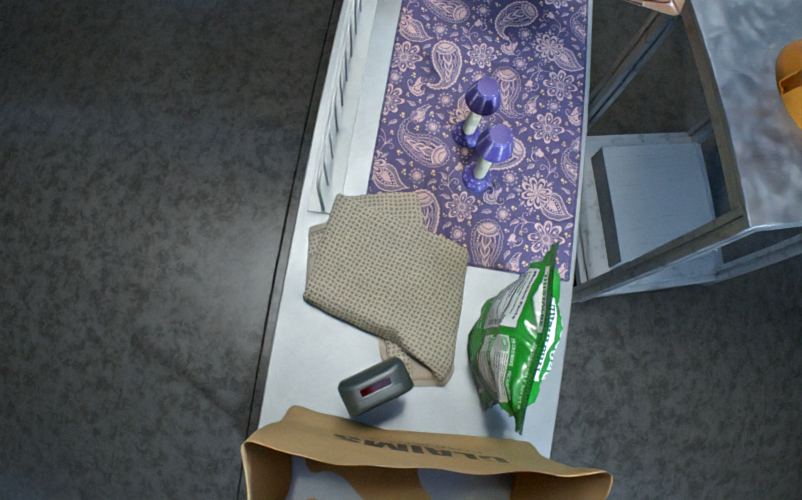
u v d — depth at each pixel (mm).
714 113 991
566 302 903
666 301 1918
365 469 842
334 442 585
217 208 1908
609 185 1719
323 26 2045
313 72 2010
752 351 1899
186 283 1859
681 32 2121
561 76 972
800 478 1811
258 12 2047
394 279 861
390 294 858
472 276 904
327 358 871
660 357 1882
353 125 936
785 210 925
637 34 1239
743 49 981
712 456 1824
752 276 1950
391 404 863
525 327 683
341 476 840
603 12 2114
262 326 1846
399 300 856
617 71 1371
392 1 985
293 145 1959
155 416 1775
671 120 2044
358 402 674
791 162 943
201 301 1850
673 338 1896
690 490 1800
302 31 2038
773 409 1862
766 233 1984
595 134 2016
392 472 843
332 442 584
